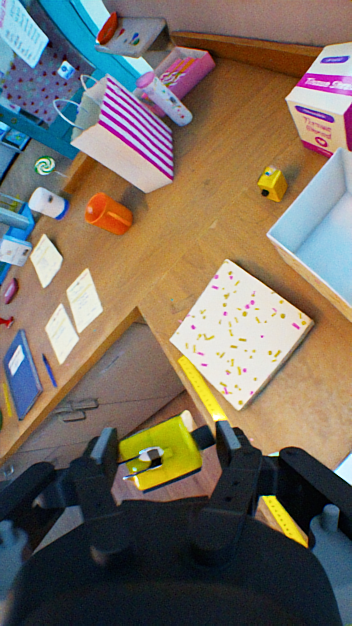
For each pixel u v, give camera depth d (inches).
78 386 32.91
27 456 44.73
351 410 13.76
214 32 22.33
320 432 14.63
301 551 2.19
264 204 18.93
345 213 15.26
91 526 2.54
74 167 32.46
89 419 43.75
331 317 15.35
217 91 23.01
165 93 20.99
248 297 17.55
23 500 3.32
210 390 19.49
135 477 5.42
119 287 26.52
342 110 11.24
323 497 2.92
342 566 2.18
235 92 21.68
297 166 17.60
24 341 35.93
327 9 14.12
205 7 20.58
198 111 24.07
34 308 36.07
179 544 2.56
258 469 3.86
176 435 5.51
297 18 15.54
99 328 27.38
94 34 58.11
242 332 17.46
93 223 24.87
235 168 20.76
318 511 2.98
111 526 2.55
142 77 19.88
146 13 28.14
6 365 38.17
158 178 24.04
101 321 27.35
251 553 2.29
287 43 17.38
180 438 5.48
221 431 5.46
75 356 29.08
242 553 2.31
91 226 30.93
